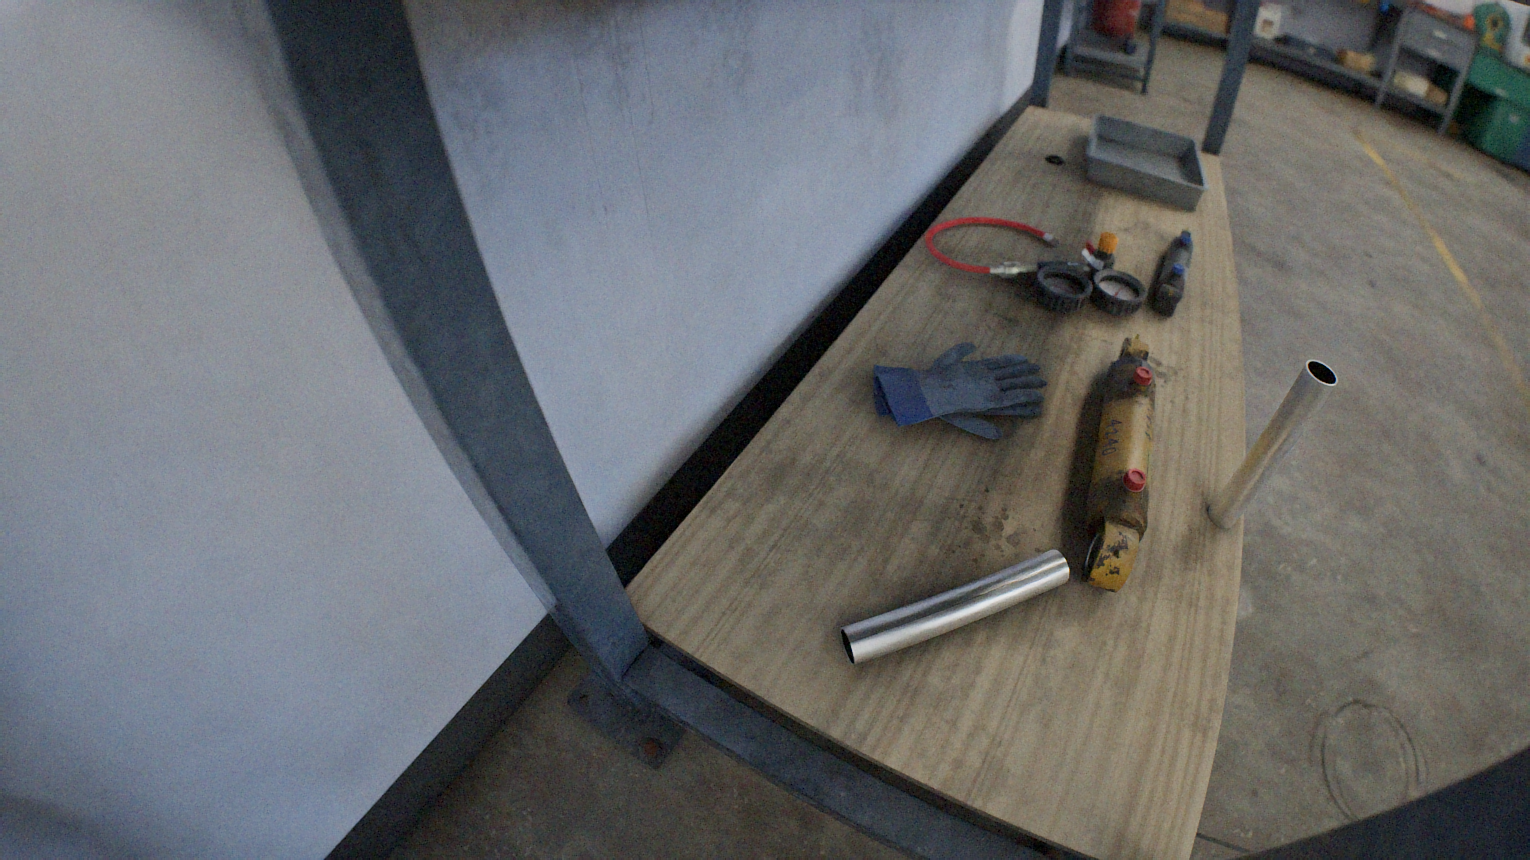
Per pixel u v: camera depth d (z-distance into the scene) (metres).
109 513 0.248
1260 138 2.224
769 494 0.727
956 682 0.541
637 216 0.615
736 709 0.553
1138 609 0.573
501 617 0.628
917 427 0.794
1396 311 1.231
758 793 0.621
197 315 0.280
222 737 0.340
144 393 0.259
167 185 0.240
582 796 0.617
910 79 1.122
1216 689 0.490
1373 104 3.099
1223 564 0.596
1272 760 0.551
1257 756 0.561
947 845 0.440
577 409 0.637
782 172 0.833
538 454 0.380
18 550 0.193
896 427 0.796
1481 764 0.430
